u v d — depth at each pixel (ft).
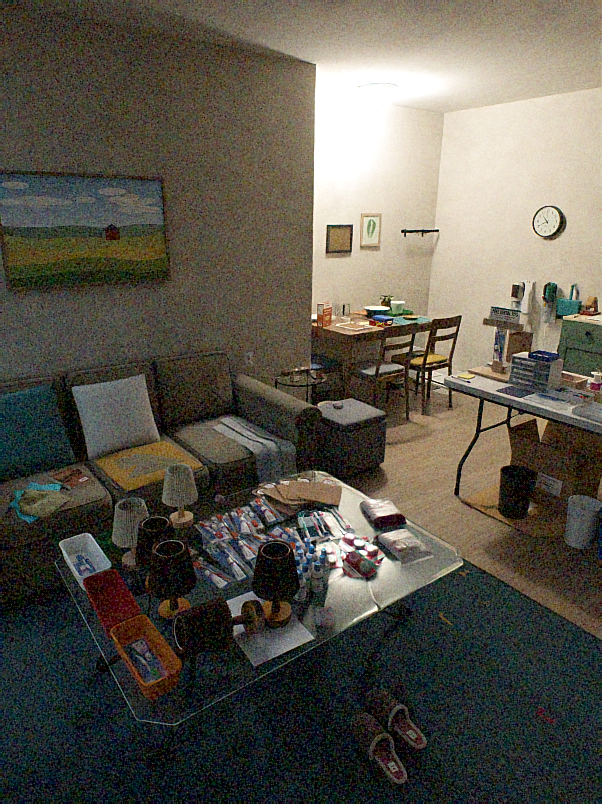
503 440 13.972
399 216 17.632
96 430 9.506
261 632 5.588
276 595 5.444
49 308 10.025
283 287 12.963
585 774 5.621
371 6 8.540
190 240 11.283
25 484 8.554
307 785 5.503
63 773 5.600
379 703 6.218
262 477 9.856
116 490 8.552
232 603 5.998
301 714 6.281
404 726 6.056
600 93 13.863
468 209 17.544
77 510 8.029
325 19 9.133
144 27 9.606
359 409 12.050
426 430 14.574
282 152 11.998
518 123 15.710
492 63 11.725
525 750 5.880
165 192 10.605
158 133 10.343
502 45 10.465
